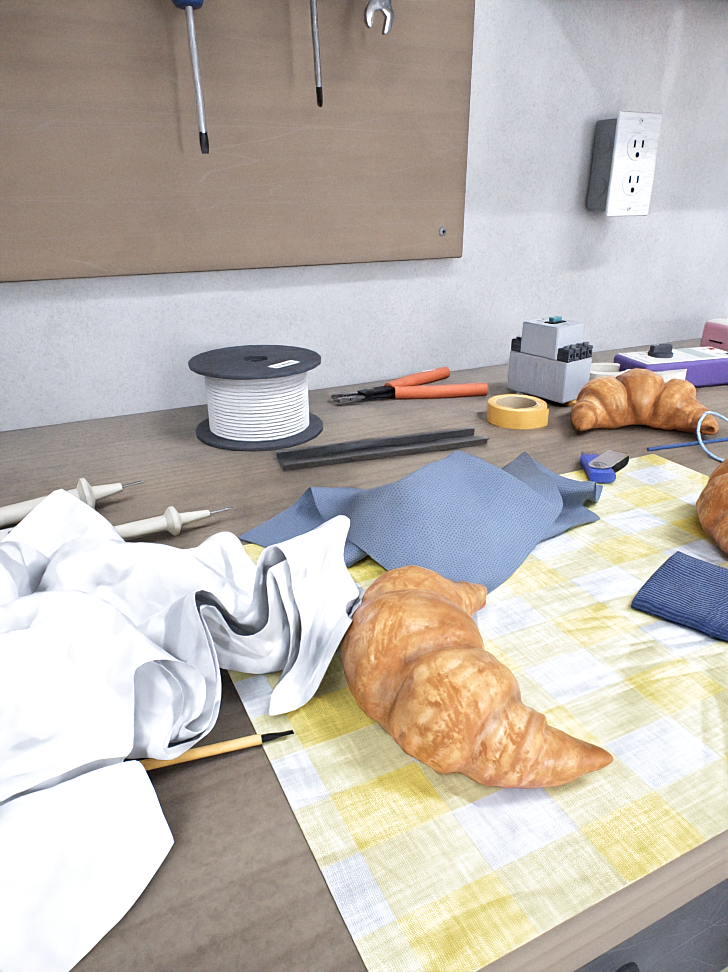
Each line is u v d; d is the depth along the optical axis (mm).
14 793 222
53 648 246
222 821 255
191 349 720
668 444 623
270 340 755
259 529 468
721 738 291
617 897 232
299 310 757
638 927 249
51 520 406
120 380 699
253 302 731
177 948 212
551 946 224
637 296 974
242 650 303
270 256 704
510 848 243
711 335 934
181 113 622
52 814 211
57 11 556
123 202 627
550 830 250
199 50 610
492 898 226
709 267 1017
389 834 248
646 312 993
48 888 210
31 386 664
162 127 619
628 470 564
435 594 302
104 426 675
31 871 207
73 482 547
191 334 714
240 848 244
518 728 256
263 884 232
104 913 215
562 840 246
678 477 550
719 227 997
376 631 282
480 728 252
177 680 269
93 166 606
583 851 242
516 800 262
